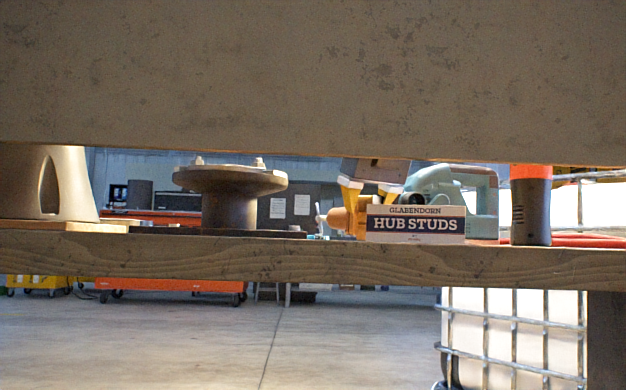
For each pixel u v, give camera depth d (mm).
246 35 663
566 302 2417
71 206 922
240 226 892
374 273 637
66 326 5116
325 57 666
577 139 676
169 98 652
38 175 896
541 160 671
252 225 913
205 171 844
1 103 640
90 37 652
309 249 635
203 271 626
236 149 652
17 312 5881
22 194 874
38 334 4671
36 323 5223
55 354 3932
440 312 7099
